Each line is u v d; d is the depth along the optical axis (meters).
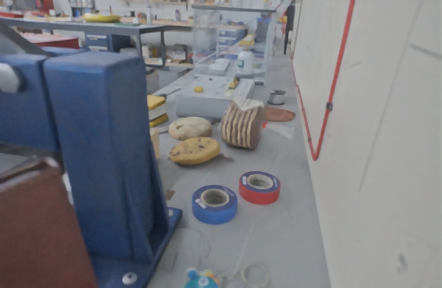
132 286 0.244
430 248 0.126
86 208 0.247
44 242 0.147
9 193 0.126
